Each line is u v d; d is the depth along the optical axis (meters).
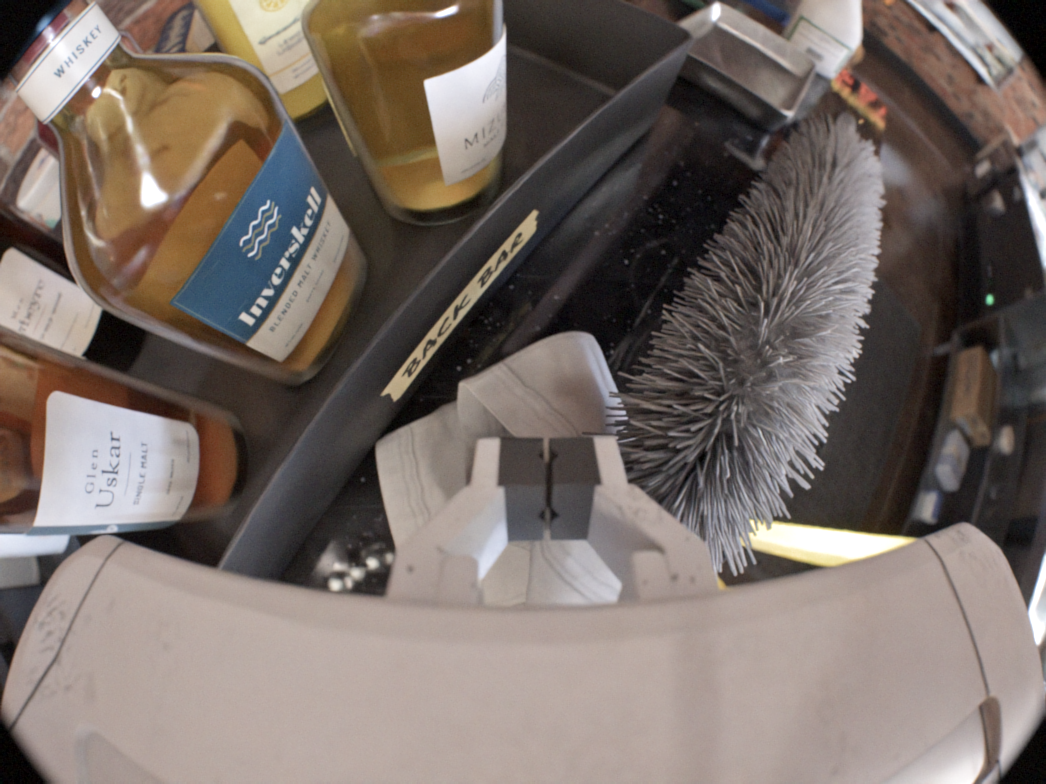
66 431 0.082
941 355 1.404
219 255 0.111
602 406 0.176
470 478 0.206
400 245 0.241
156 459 0.134
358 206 0.246
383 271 0.238
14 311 0.099
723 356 0.134
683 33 0.186
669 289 0.244
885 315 1.411
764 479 0.118
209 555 0.205
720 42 0.296
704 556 0.064
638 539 0.072
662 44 0.203
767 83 0.286
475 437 0.215
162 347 0.227
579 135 0.164
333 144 0.256
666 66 0.183
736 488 0.115
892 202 1.558
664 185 0.258
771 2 0.845
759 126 0.274
